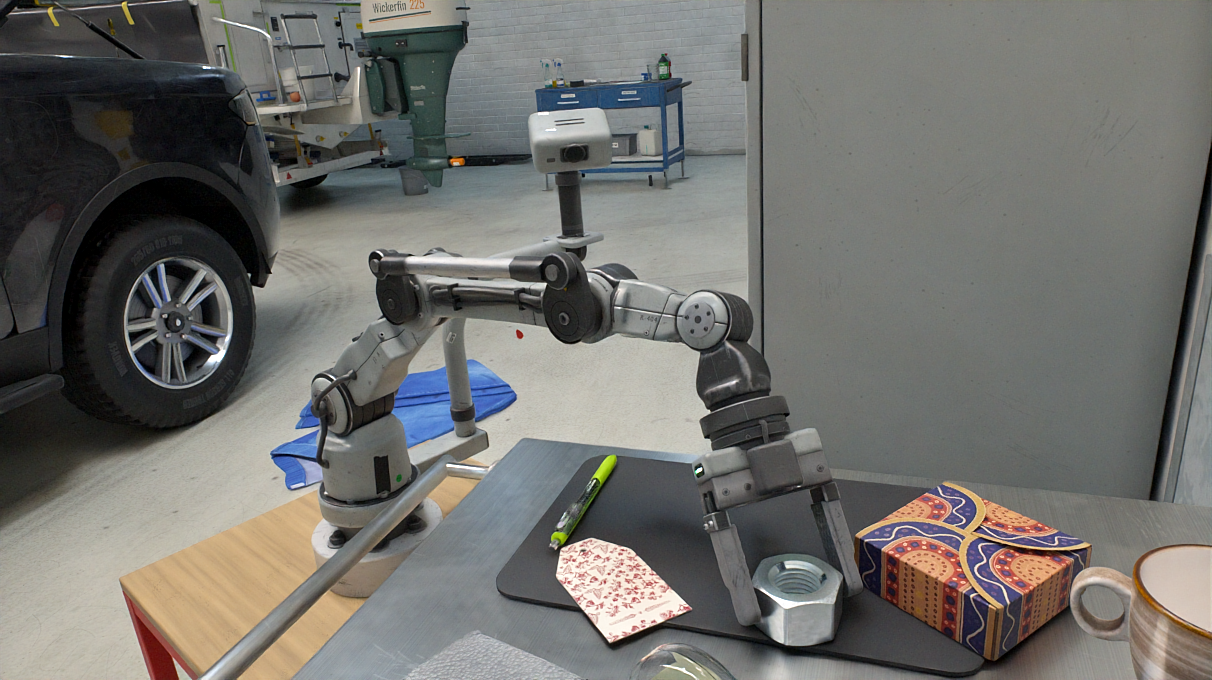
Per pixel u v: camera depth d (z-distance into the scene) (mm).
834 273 970
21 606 2146
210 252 3174
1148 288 864
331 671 515
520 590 572
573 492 692
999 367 942
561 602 556
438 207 7295
